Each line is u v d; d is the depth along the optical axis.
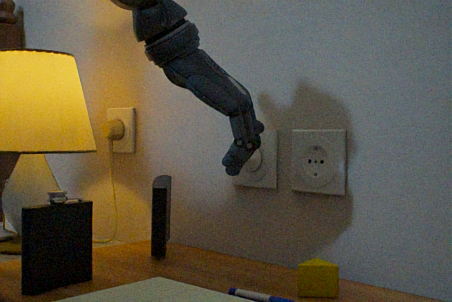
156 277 0.674
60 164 1.221
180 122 0.944
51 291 0.637
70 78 0.948
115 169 1.077
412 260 0.658
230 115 0.640
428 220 0.644
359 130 0.706
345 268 0.722
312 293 0.618
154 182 0.789
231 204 0.863
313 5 0.753
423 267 0.649
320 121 0.747
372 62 0.693
